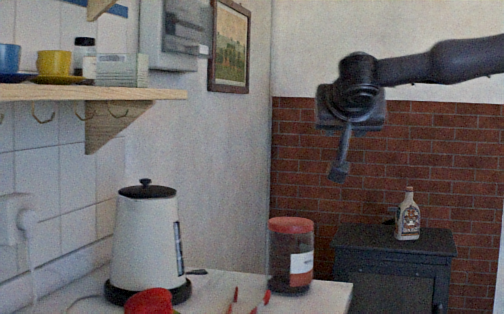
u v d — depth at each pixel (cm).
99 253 133.3
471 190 274.3
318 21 287.8
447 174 276.8
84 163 128.6
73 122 123.4
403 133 281.0
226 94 227.7
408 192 230.9
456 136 274.3
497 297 274.6
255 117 271.6
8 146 102.4
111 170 140.9
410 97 278.9
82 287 119.0
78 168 126.2
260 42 274.2
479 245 275.1
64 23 117.7
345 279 225.1
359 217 290.0
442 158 276.9
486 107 269.4
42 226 113.7
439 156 277.2
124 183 147.8
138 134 155.3
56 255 118.8
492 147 270.0
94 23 129.4
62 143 119.7
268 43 289.3
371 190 287.3
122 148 146.0
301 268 117.4
